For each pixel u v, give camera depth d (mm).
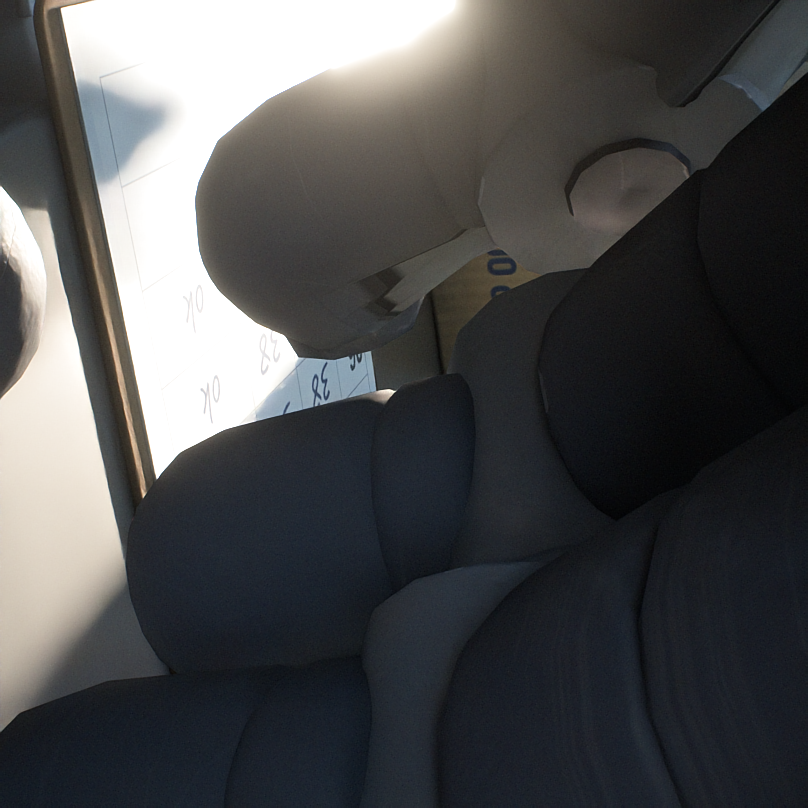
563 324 62
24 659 370
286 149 77
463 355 71
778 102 56
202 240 81
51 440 386
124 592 422
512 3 74
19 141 374
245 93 503
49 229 387
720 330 54
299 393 546
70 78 394
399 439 68
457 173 74
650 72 67
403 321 86
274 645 70
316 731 51
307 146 76
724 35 65
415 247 76
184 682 57
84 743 55
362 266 77
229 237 79
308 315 80
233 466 72
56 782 54
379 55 77
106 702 57
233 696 54
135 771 53
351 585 67
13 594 366
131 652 426
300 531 68
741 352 54
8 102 398
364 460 68
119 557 420
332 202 76
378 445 68
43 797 54
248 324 500
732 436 55
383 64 77
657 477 58
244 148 79
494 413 66
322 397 570
